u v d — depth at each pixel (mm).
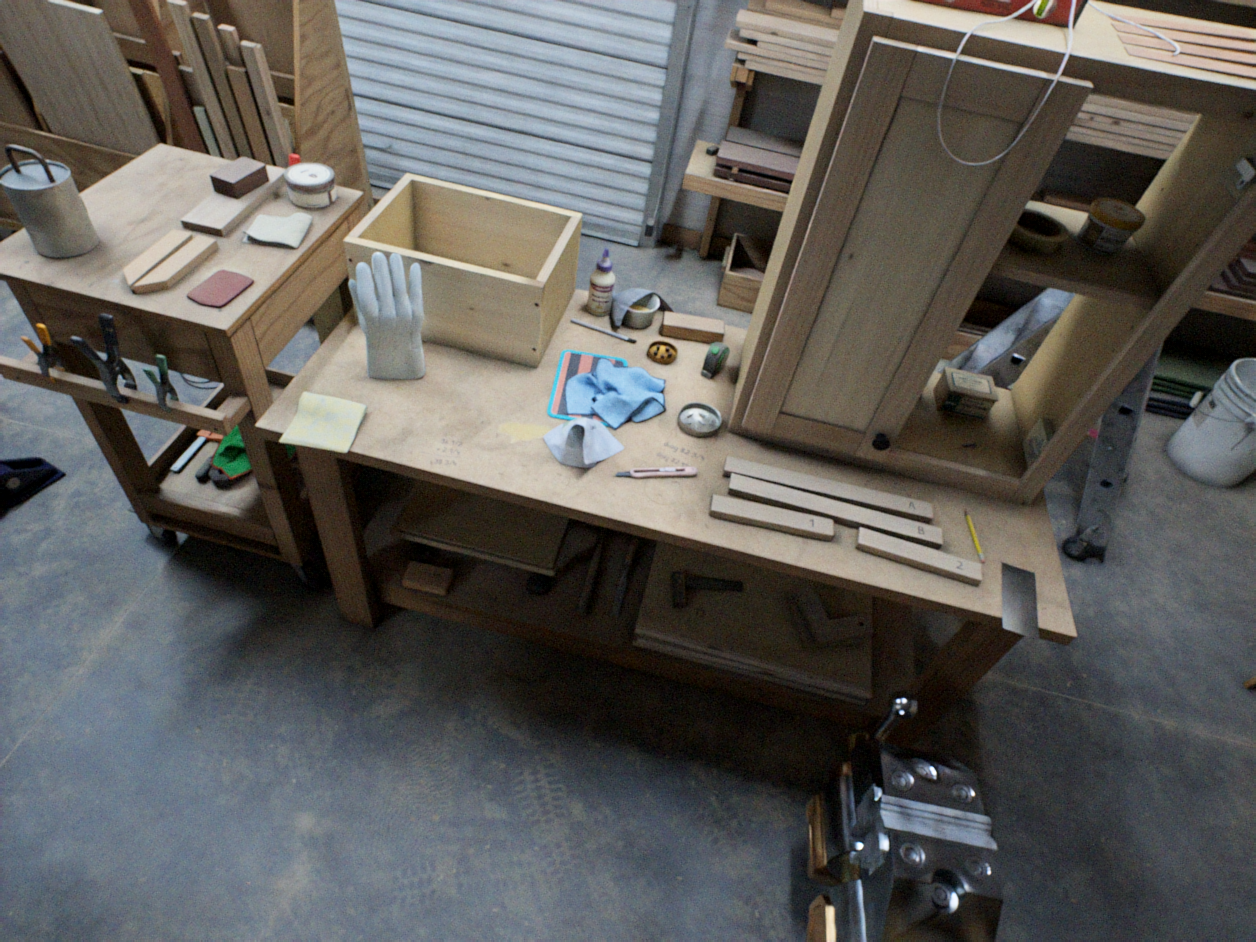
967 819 1224
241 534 1824
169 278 1366
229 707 1730
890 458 1474
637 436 1474
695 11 2622
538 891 1560
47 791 1567
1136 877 1743
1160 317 1159
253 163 1598
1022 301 3194
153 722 1685
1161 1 2402
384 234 1573
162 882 1485
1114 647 2178
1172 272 1176
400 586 1822
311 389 1444
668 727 1839
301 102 2141
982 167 1049
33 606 1832
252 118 2101
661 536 1335
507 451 1403
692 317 1705
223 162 1693
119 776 1602
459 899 1531
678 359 1653
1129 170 2754
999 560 1380
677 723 1849
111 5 2339
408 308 1383
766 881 1630
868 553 1351
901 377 1313
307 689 1783
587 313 1722
